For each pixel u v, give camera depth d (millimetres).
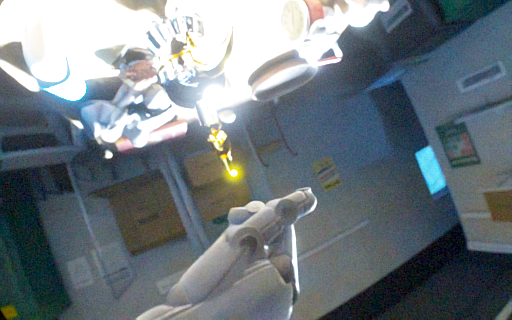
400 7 1561
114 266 2533
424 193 3654
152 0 359
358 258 3211
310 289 2990
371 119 3648
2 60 357
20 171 2326
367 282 3182
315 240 3116
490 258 3110
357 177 3418
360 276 3174
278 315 147
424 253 3474
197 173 2122
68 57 439
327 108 3499
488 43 1589
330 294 3037
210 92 381
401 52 1641
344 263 3153
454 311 2562
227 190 2577
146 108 652
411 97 2385
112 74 554
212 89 379
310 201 179
